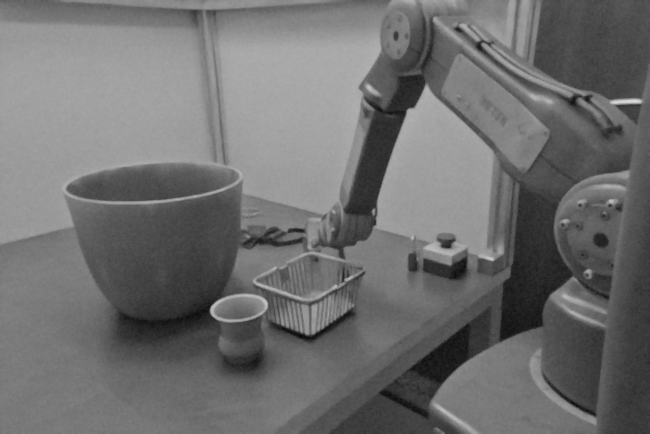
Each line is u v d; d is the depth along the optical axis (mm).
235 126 1725
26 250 1346
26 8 1337
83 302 1073
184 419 738
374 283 1114
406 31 701
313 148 1516
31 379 843
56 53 1397
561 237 556
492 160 1166
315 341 908
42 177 1424
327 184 1513
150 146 1620
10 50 1328
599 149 527
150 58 1572
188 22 1639
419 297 1052
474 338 1238
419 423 1446
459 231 1263
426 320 968
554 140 558
